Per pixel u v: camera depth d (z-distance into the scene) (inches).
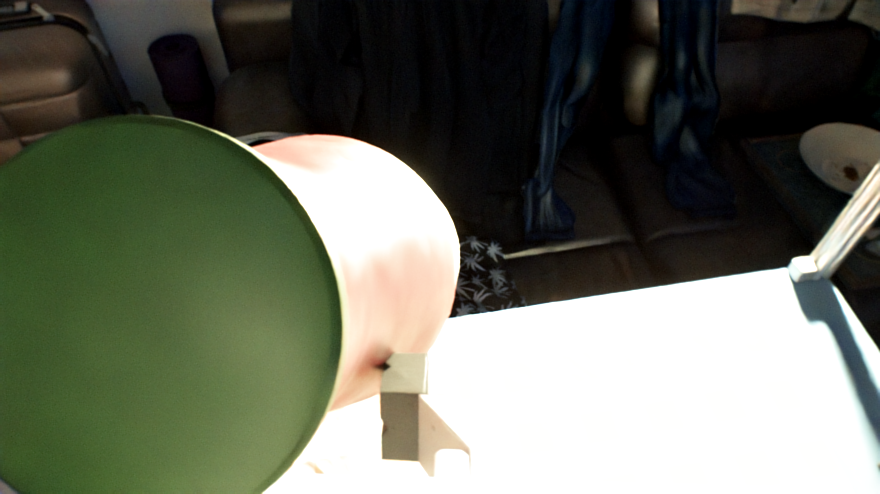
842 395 24.03
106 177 3.21
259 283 3.17
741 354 25.08
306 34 50.24
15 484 3.30
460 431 4.68
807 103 56.03
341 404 5.56
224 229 3.17
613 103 55.53
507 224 51.21
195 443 3.19
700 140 54.97
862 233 24.97
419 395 5.11
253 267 3.17
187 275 3.18
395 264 5.27
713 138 57.32
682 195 52.69
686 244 50.20
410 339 6.04
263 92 50.59
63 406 3.22
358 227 4.71
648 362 24.89
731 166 55.24
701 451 22.72
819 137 53.71
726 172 54.83
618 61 53.59
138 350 3.20
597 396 24.03
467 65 46.68
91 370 3.21
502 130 52.13
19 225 3.23
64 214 3.21
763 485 21.98
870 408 23.70
